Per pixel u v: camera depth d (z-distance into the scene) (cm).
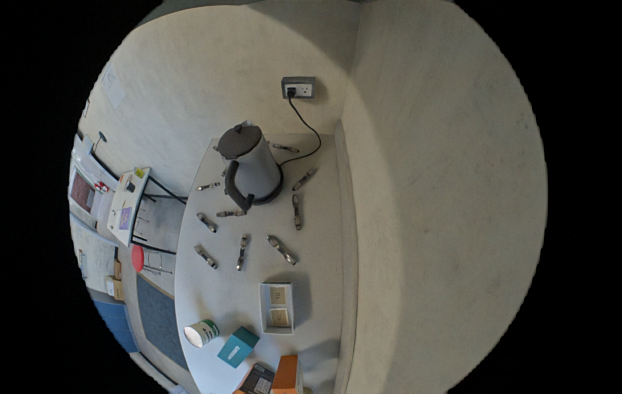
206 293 34.3
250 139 31.4
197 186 50.9
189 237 41.9
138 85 20.4
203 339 19.9
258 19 19.4
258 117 55.2
